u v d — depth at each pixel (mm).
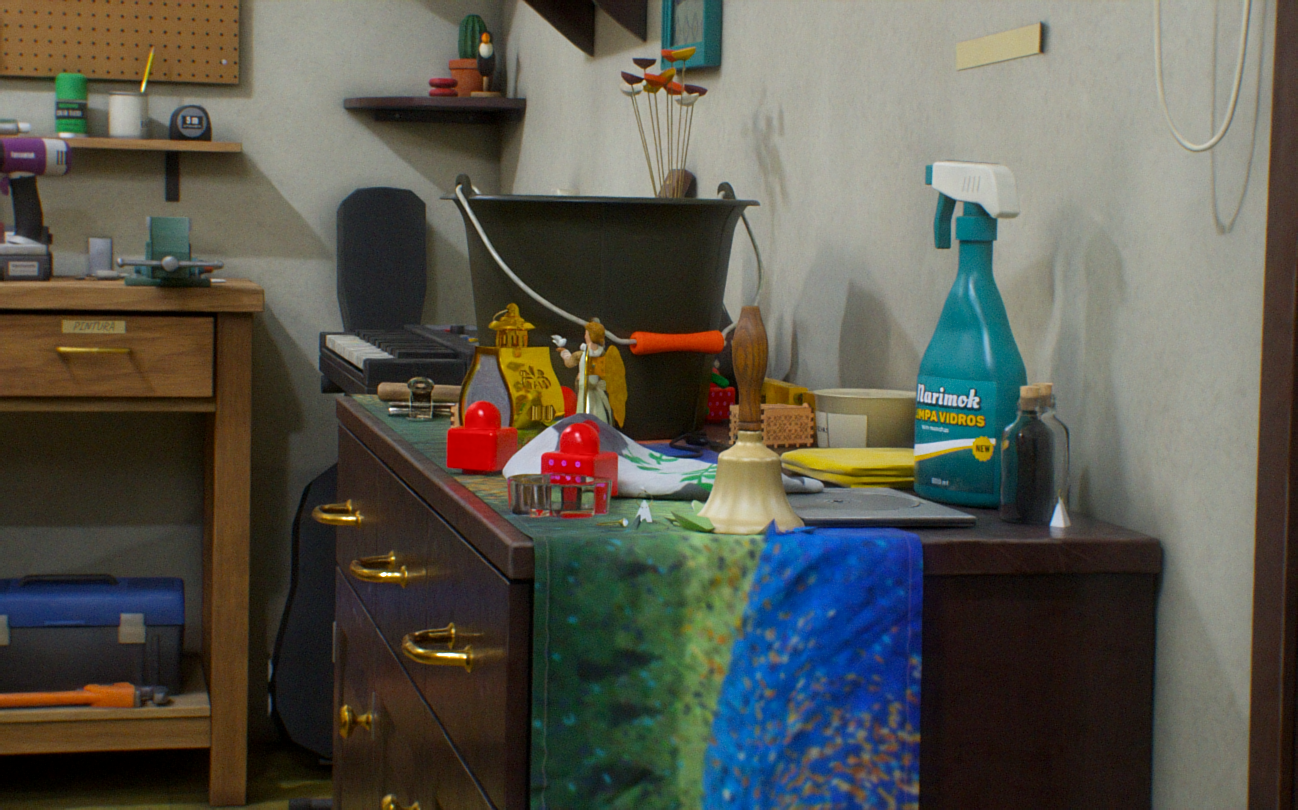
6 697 4282
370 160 4829
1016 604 1823
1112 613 1839
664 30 3375
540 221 2444
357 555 2753
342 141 4816
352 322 4666
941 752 1819
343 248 4683
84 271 4732
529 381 2226
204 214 4771
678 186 3266
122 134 4632
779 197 2874
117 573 4783
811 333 2741
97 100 4716
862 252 2560
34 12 4661
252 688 4851
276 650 4606
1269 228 1654
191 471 4799
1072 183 2013
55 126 4636
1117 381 1922
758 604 1765
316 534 4605
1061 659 1833
